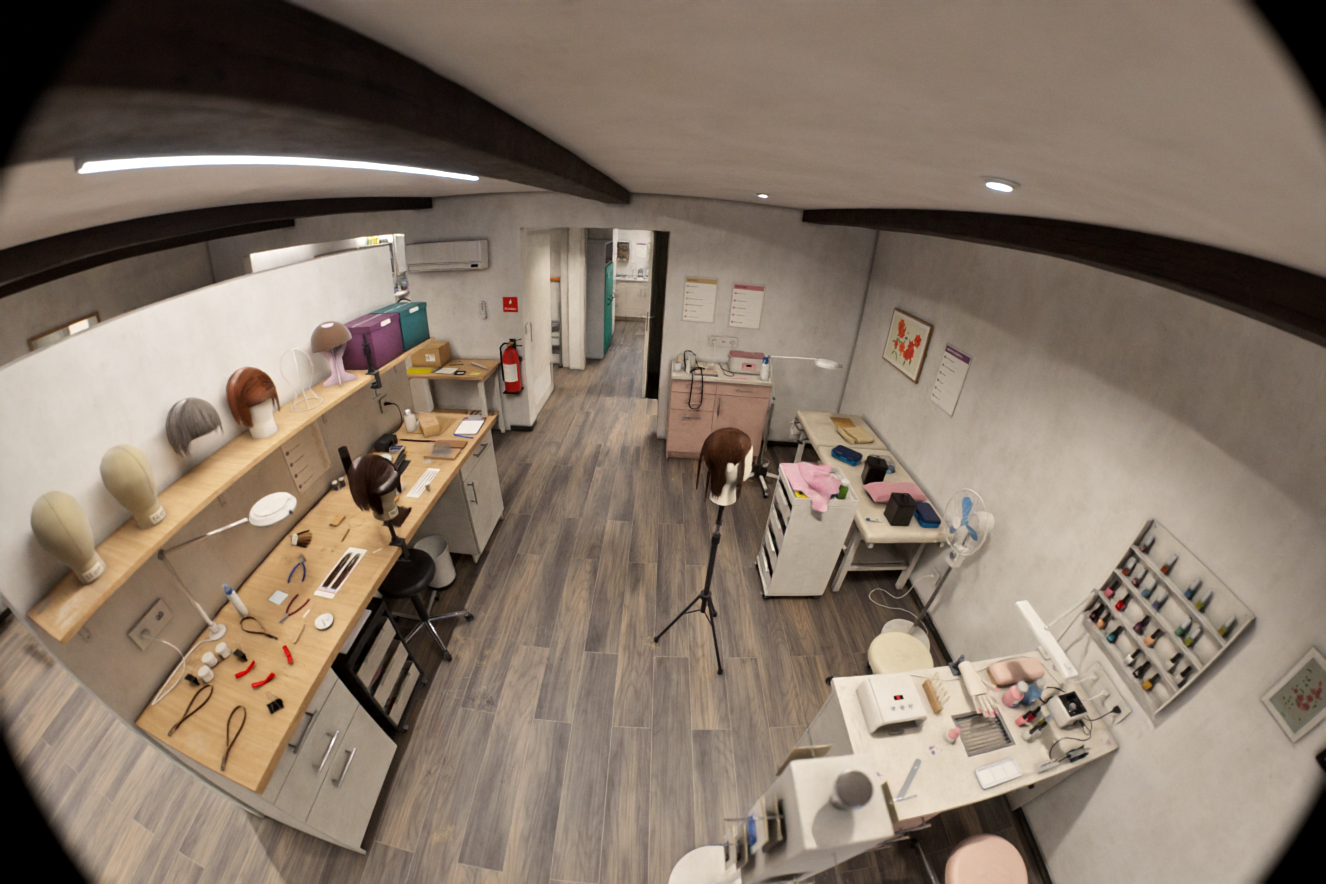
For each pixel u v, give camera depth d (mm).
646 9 309
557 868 1276
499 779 1579
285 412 1479
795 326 3934
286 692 975
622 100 648
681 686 2130
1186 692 807
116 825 673
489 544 2945
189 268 2981
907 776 1077
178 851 768
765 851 594
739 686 2146
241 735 804
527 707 1928
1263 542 648
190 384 1032
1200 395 912
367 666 1461
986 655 1933
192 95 147
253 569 1357
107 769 848
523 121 793
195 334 1026
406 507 1866
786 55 392
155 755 1061
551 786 1591
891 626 2491
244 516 1323
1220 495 824
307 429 1713
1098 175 458
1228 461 801
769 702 2062
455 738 1712
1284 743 404
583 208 3382
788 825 548
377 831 1236
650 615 2546
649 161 1437
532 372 4348
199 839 866
